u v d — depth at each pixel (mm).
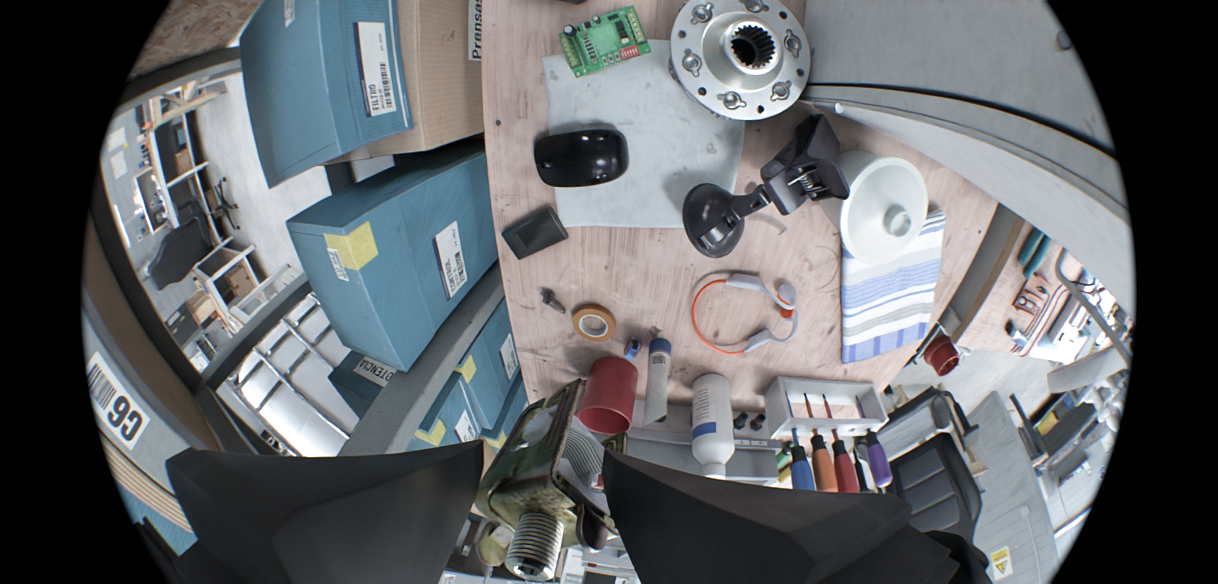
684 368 471
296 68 123
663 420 502
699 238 274
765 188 222
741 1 155
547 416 107
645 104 263
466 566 481
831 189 188
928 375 1342
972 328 257
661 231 344
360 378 364
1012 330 211
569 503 72
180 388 136
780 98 198
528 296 439
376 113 197
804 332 388
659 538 51
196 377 195
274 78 126
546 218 346
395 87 208
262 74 120
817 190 200
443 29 219
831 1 122
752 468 424
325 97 142
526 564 58
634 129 281
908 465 959
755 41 175
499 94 275
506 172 331
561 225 357
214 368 236
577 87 263
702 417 409
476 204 408
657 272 377
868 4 86
